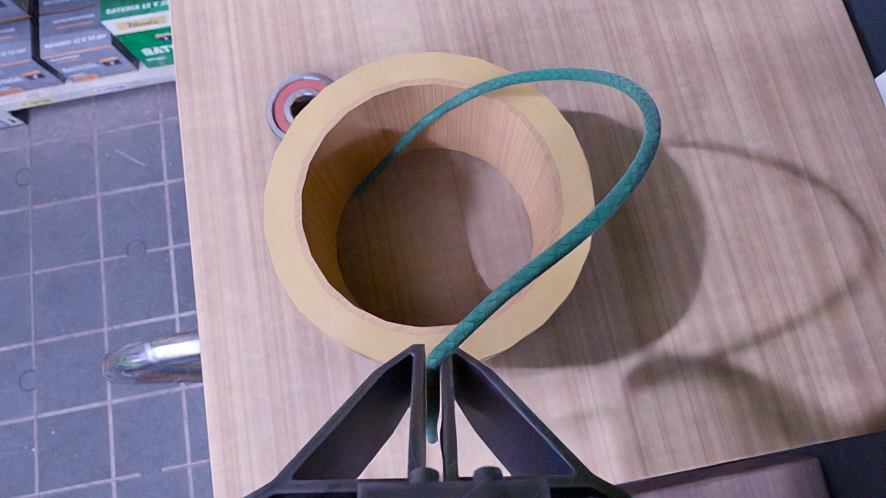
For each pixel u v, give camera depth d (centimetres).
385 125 18.8
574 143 16.3
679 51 22.3
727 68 22.0
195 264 20.8
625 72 22.1
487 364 19.7
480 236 20.8
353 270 20.6
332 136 17.0
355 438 11.2
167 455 117.0
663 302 20.1
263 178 21.5
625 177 10.3
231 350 20.0
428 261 20.6
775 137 21.4
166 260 126.5
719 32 22.4
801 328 19.7
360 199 21.2
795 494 31.5
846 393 19.2
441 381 11.9
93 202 130.0
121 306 124.3
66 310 124.4
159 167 131.5
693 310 20.0
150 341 38.5
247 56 22.7
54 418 119.2
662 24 22.5
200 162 21.7
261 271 20.6
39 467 117.1
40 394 120.4
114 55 120.4
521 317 15.2
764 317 19.9
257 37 22.8
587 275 20.3
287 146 16.5
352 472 11.7
